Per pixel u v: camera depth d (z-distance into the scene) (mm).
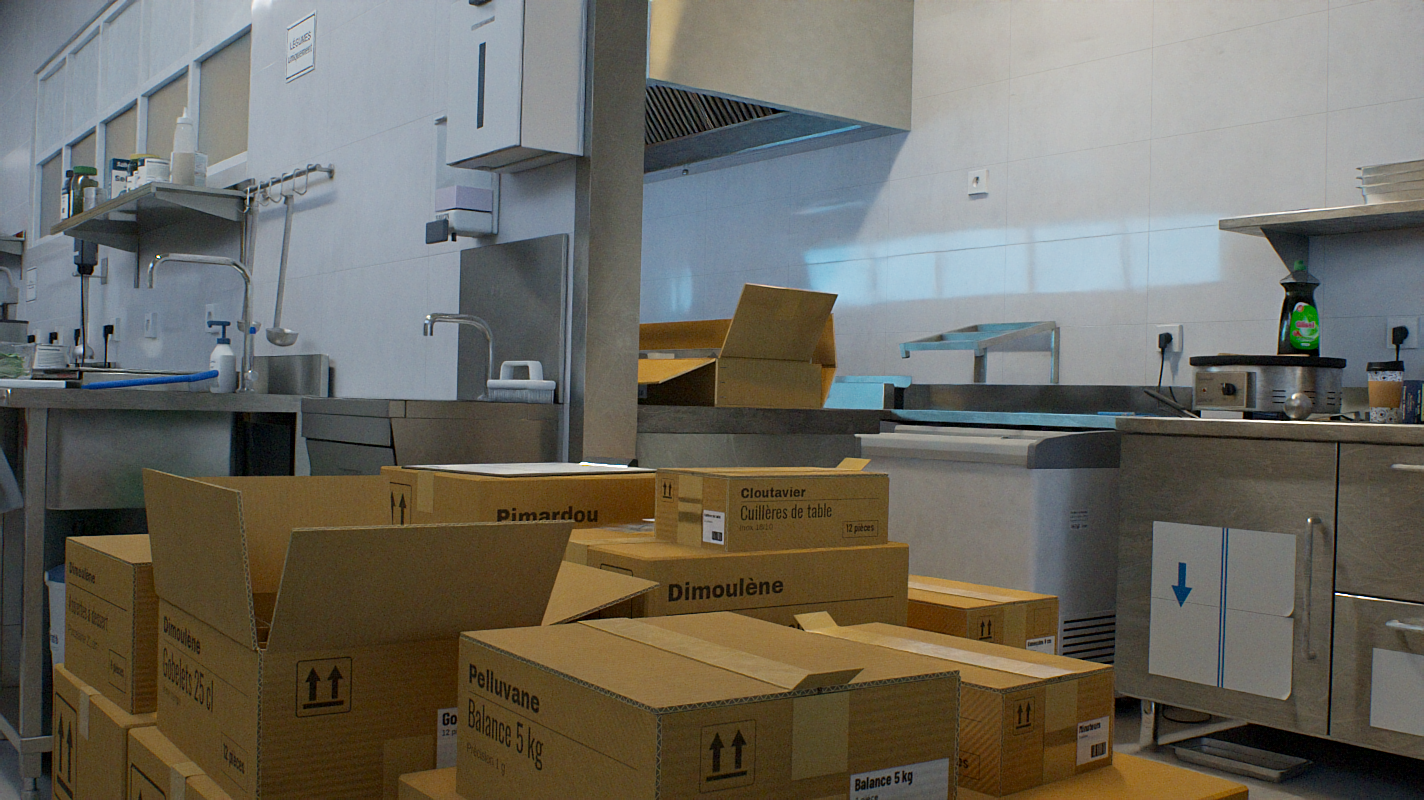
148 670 1493
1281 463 3213
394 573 1158
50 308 5939
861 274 5410
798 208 5727
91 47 5620
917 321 5157
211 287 4023
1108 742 1206
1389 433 2984
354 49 3168
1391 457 2999
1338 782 3309
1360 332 3767
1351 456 3074
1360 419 3674
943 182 5061
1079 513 3833
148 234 4619
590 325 2308
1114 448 3922
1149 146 4338
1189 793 1122
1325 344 3850
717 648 1026
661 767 829
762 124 5478
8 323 5357
